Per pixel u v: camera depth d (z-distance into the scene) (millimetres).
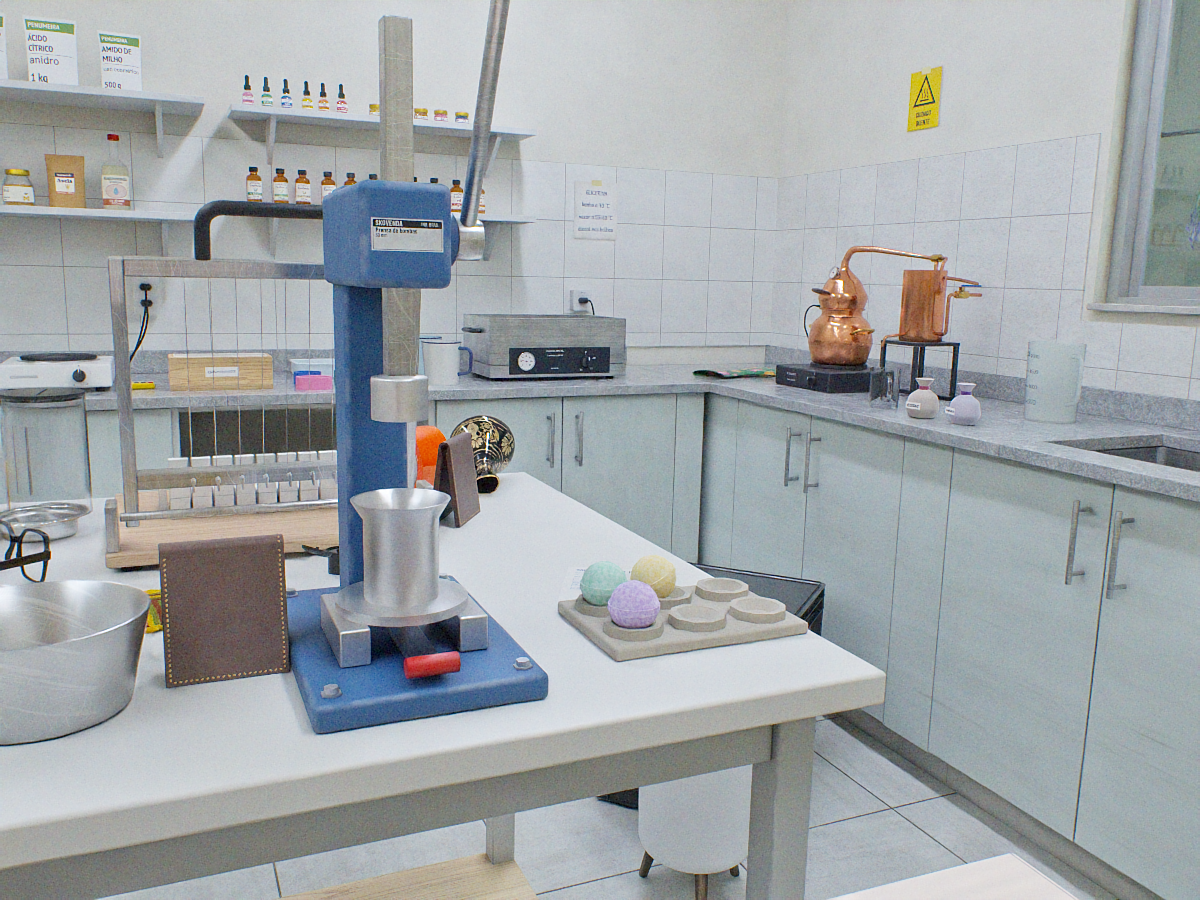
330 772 664
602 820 2242
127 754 676
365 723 721
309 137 3173
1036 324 2778
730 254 3853
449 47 3301
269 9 3064
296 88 3133
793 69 3765
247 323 3186
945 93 3058
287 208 1033
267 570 810
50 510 1254
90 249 2973
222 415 3184
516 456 2981
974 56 2944
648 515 3199
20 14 2810
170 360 2632
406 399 786
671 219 3727
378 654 805
